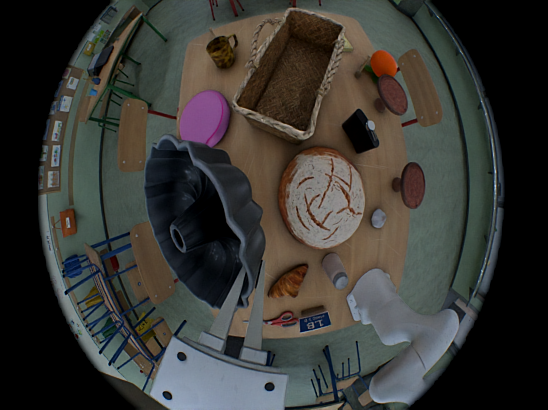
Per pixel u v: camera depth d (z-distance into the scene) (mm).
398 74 828
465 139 605
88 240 889
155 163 196
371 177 369
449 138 762
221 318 94
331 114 369
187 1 954
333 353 1106
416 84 304
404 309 190
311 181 302
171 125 1094
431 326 82
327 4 819
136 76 1125
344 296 401
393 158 355
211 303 210
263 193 404
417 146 875
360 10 761
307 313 398
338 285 290
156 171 210
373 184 370
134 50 1118
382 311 239
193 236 185
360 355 1080
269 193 402
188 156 230
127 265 679
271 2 889
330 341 1094
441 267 877
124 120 371
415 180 265
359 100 354
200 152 141
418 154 880
